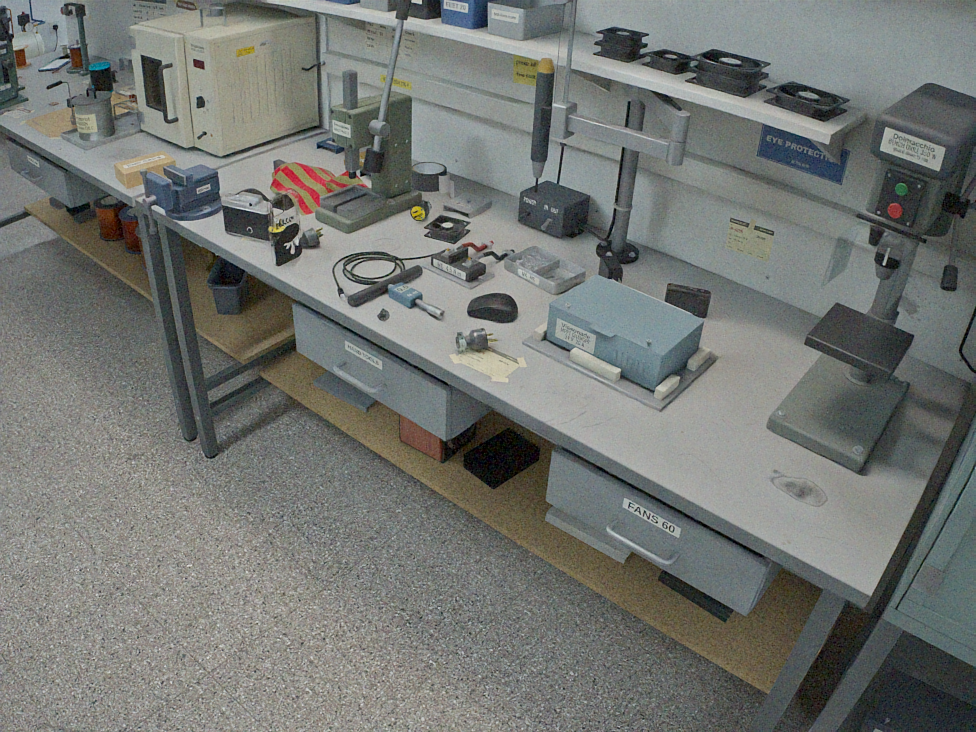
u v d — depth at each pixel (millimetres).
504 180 2099
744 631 1844
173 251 2097
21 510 2271
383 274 1729
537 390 1423
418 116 2195
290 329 2796
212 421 2465
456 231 1860
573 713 1868
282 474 2493
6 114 2619
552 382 1445
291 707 1835
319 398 2493
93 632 1948
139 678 1853
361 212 1884
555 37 1695
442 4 1728
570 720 1851
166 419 2671
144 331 3096
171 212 1909
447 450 2262
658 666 1986
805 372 1510
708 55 1485
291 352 3028
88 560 2144
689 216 1793
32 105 2696
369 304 1628
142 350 2990
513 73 1926
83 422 2628
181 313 2204
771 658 1779
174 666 1895
